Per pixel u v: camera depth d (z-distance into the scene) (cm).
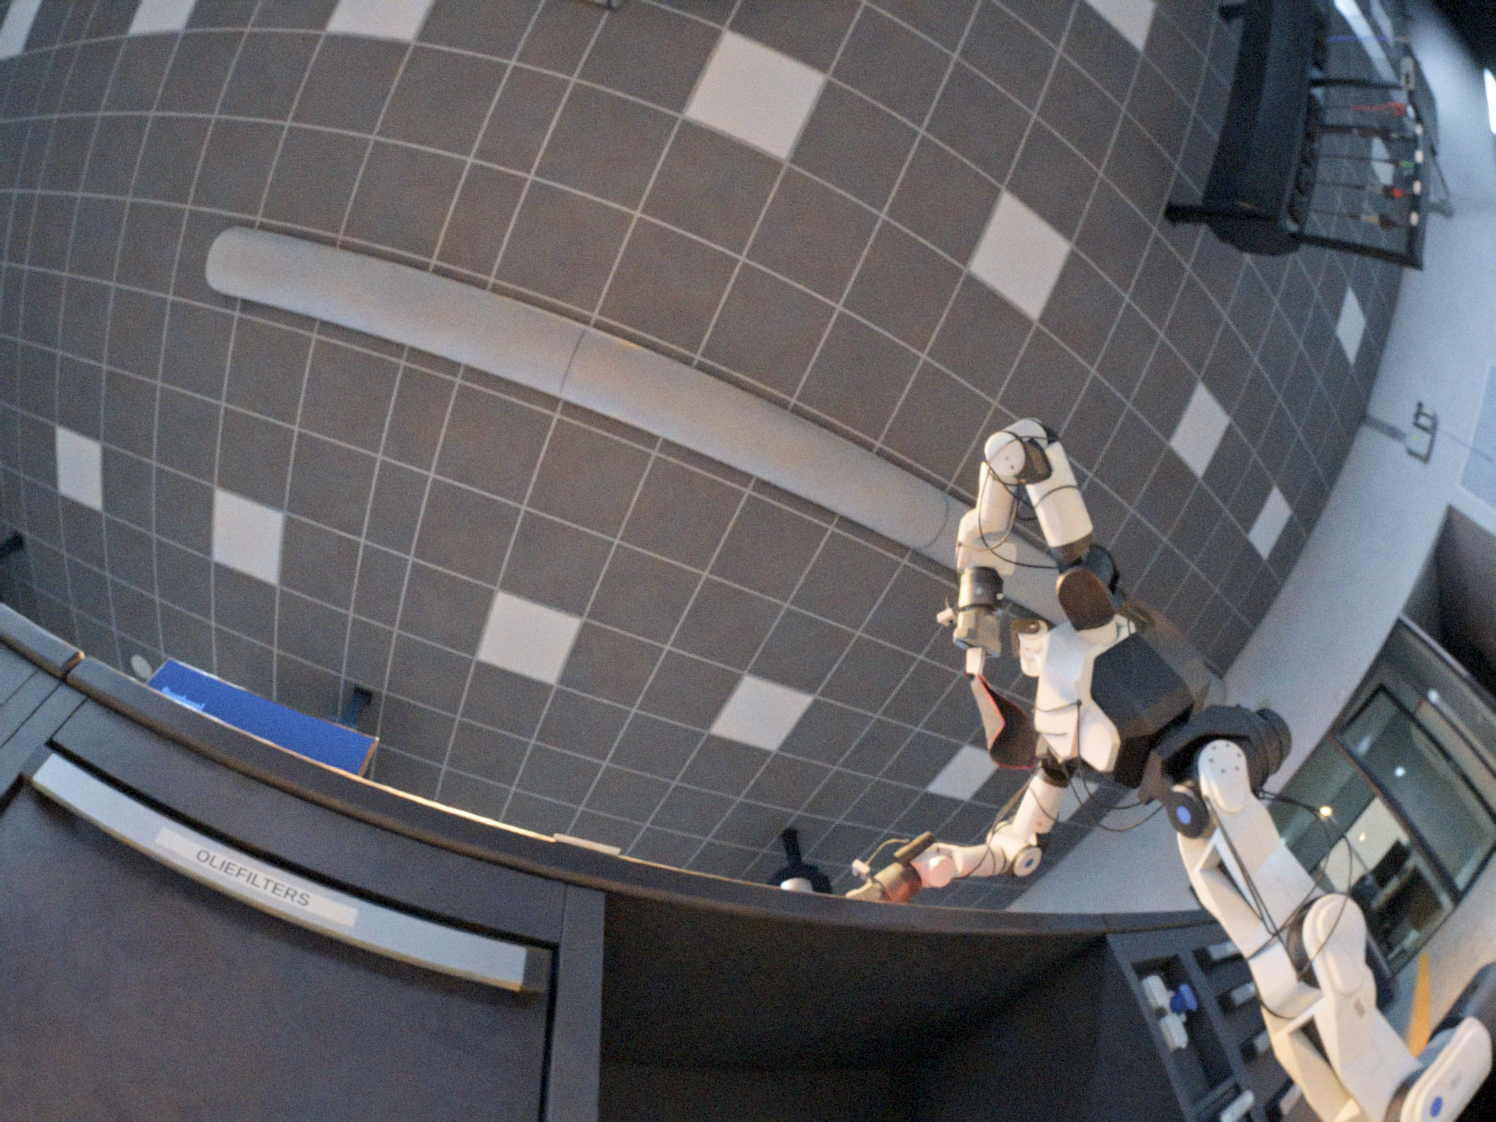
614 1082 88.9
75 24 139.6
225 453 322.0
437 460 331.0
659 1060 92.0
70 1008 24.2
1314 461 306.1
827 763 455.4
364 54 208.5
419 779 463.9
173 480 328.8
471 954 44.4
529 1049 41.9
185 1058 27.4
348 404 311.8
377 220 260.1
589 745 441.5
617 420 321.4
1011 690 423.1
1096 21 171.3
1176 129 198.9
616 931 63.6
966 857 109.3
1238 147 149.0
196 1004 31.6
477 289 281.0
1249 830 49.5
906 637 395.0
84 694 46.8
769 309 290.1
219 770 50.0
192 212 242.2
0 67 130.0
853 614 385.1
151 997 29.7
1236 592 378.5
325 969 40.3
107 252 243.6
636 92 231.0
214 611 381.8
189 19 170.5
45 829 34.2
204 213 244.0
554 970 50.3
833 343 298.3
